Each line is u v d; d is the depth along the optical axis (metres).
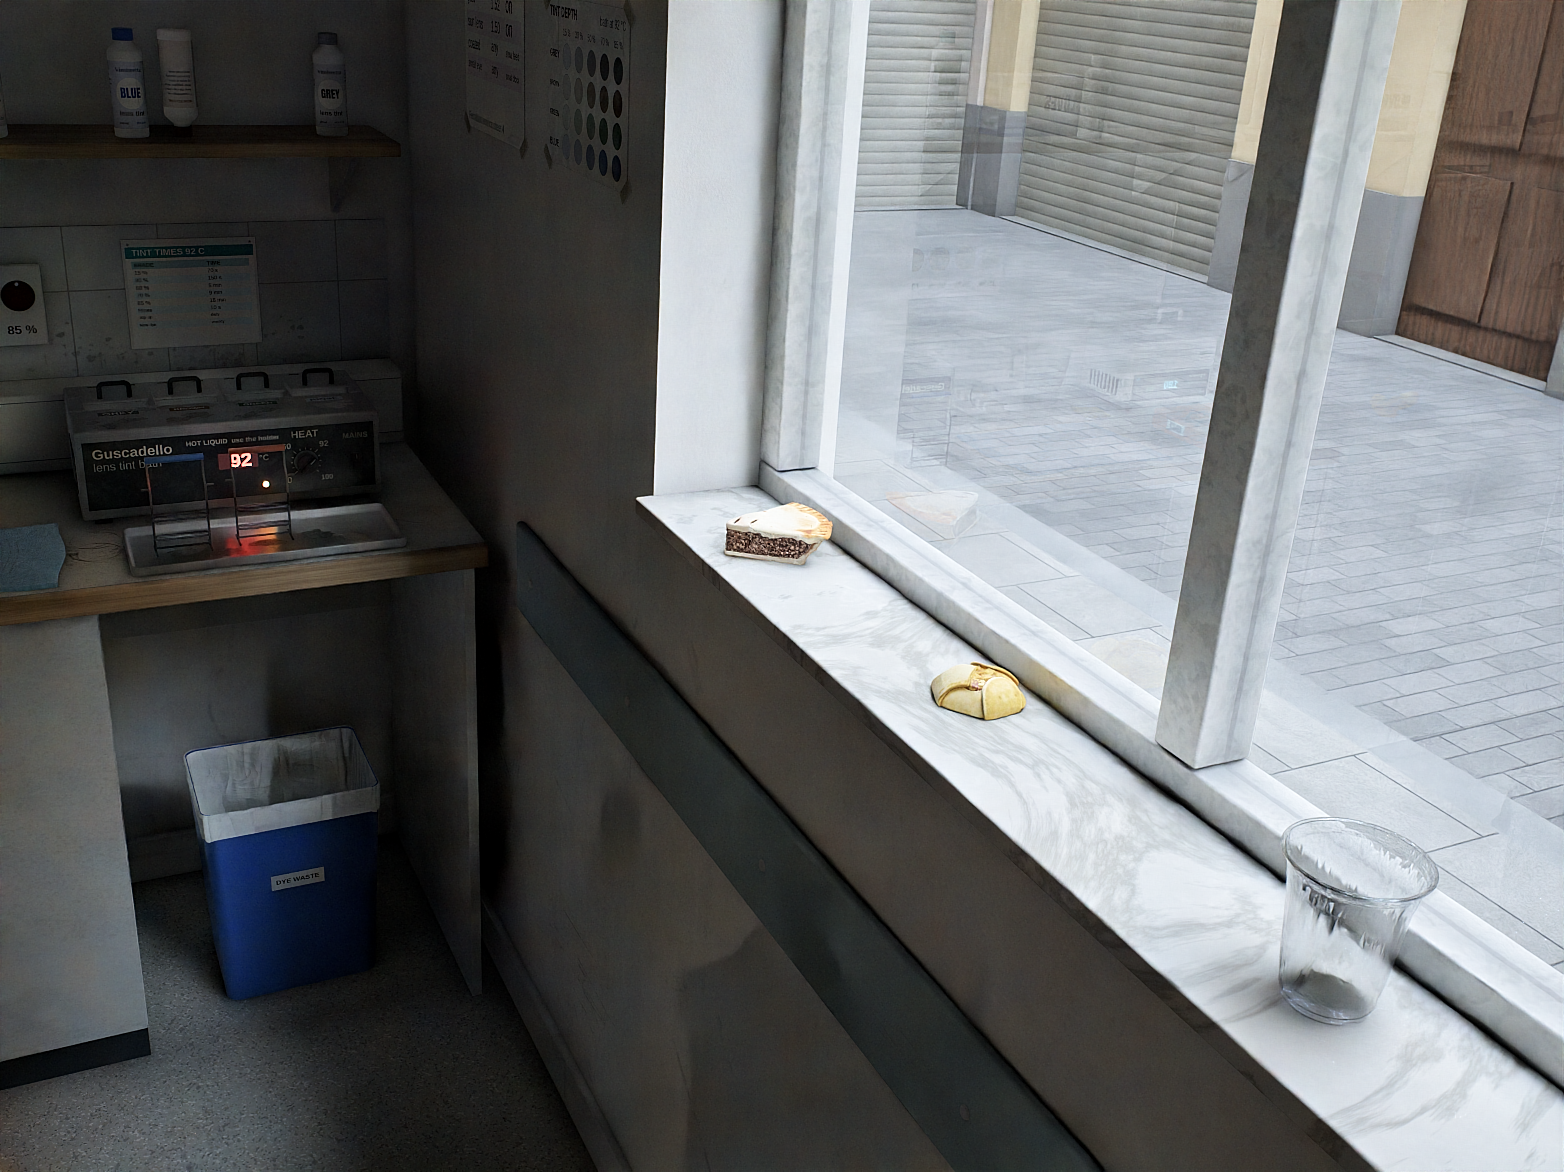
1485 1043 1.004
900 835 1.418
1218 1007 1.022
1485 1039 1.008
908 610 1.600
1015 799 1.257
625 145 1.821
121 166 2.574
